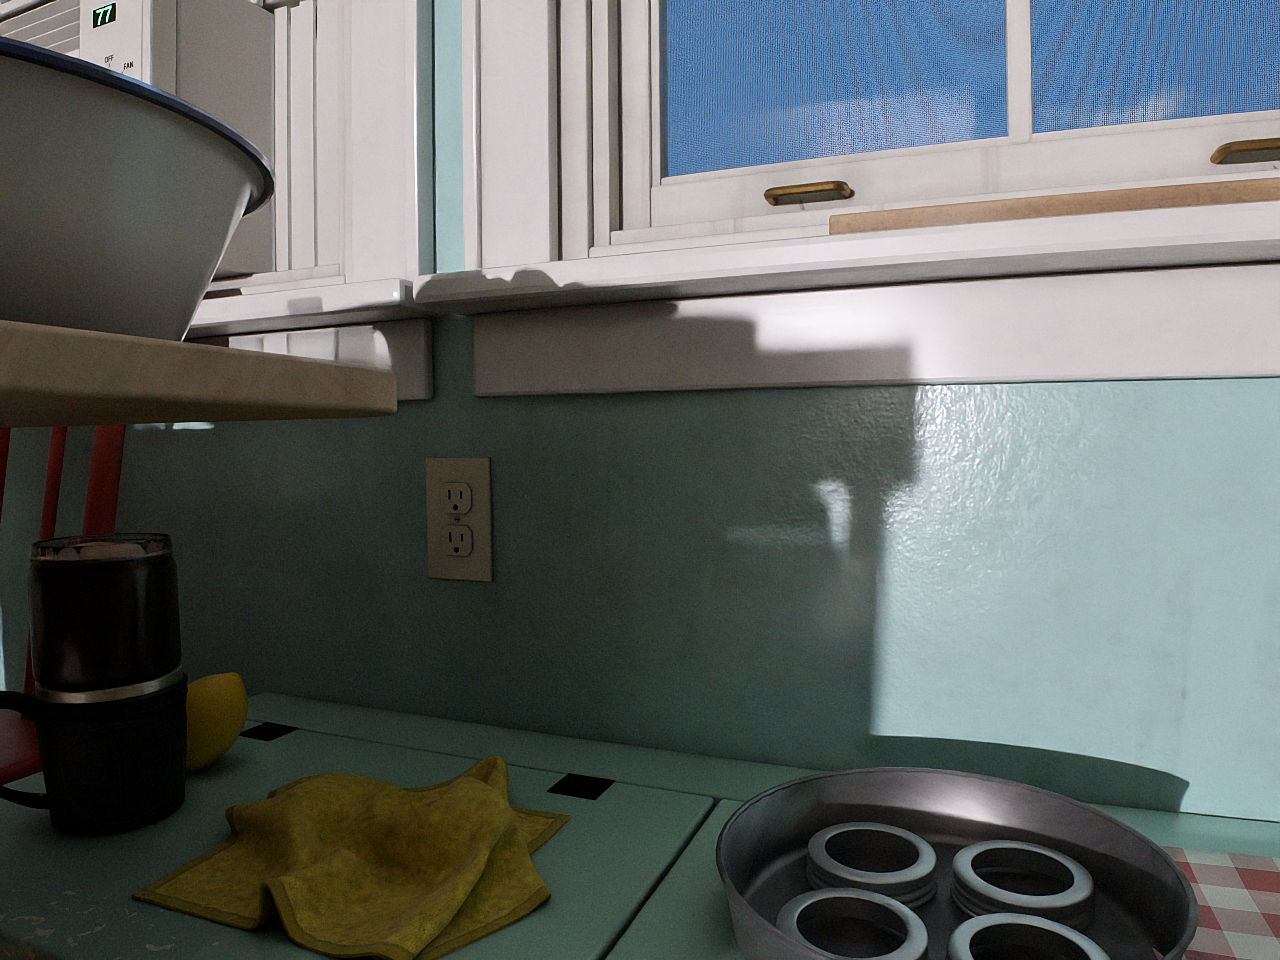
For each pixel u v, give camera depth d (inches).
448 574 30.23
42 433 38.94
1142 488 22.07
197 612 35.50
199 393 11.75
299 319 29.56
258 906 17.81
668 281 23.76
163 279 13.51
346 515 32.12
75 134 11.17
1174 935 14.92
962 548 23.88
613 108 28.11
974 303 22.84
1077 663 22.88
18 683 40.76
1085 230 19.67
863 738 25.20
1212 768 21.72
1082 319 21.85
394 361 30.14
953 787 20.71
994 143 24.44
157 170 12.45
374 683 32.05
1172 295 21.02
